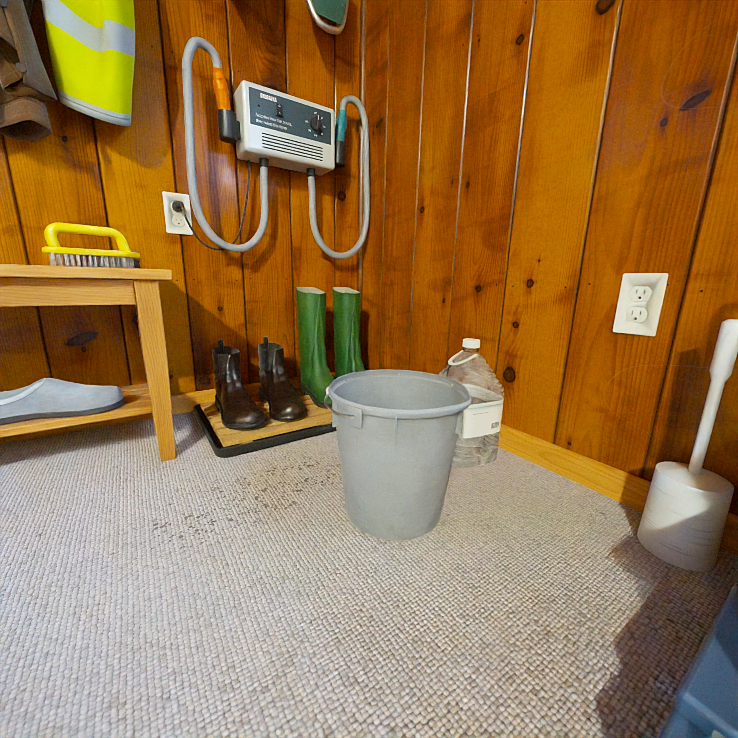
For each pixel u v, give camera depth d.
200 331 1.138
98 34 0.793
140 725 0.342
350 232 1.369
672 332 0.625
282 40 1.100
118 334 1.016
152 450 0.890
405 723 0.348
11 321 0.886
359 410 0.520
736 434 0.570
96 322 0.982
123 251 0.739
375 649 0.417
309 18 1.129
